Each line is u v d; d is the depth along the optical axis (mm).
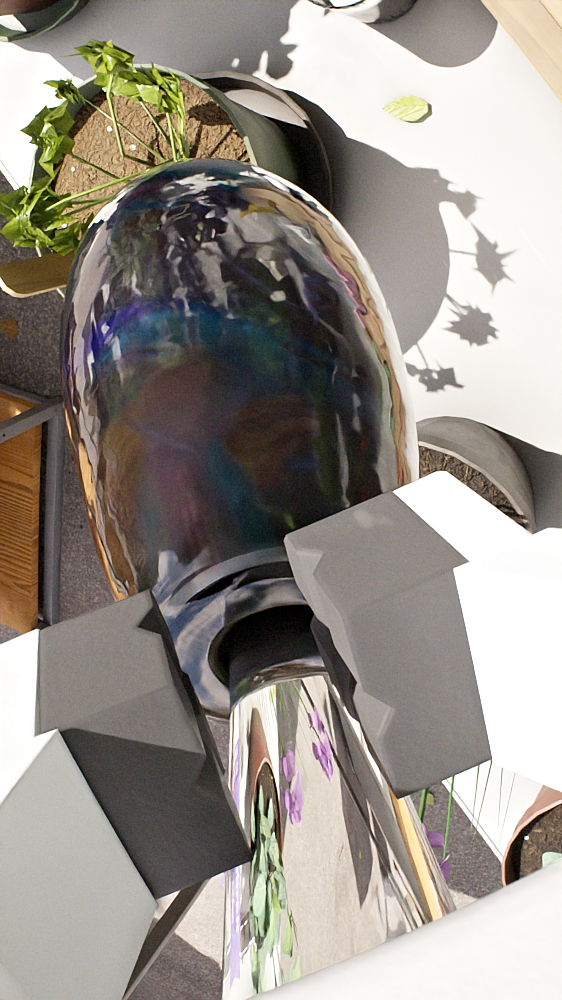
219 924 1867
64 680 58
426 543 60
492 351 447
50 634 64
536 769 59
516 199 412
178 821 58
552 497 462
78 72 486
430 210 433
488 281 434
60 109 350
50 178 360
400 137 424
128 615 64
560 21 322
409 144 424
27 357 1482
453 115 409
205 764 61
